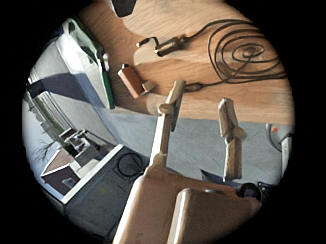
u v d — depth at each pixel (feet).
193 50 0.753
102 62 1.280
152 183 0.218
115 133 11.105
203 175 6.677
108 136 13.034
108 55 1.223
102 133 13.713
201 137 5.165
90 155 15.812
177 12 0.654
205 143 5.249
